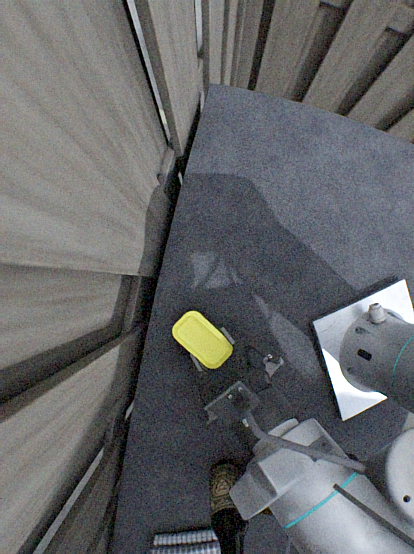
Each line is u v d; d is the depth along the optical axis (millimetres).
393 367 281
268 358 310
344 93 934
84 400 235
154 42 199
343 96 954
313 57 798
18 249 115
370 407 411
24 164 103
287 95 1058
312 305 419
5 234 103
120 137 195
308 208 425
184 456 408
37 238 128
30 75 86
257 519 402
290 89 1013
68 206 151
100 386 278
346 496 160
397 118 957
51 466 173
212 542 356
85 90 129
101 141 168
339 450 206
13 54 72
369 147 430
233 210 424
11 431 122
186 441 409
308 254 422
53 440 176
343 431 410
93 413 266
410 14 472
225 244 422
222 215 424
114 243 244
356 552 124
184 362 415
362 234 423
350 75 798
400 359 274
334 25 630
